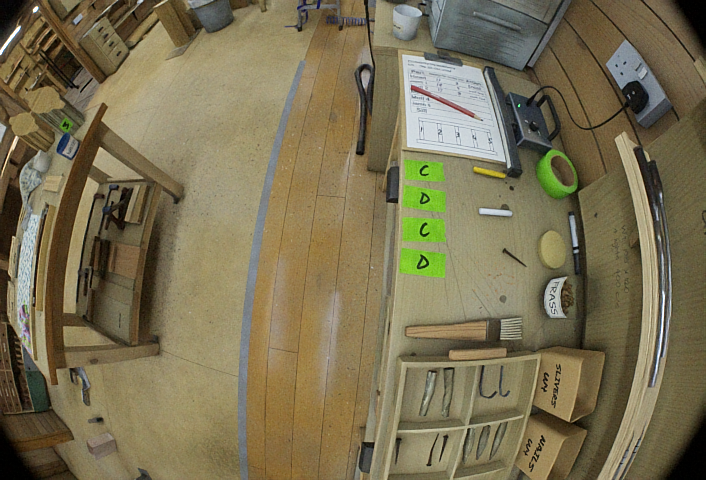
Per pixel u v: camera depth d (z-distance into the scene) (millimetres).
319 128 1403
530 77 564
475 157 451
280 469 939
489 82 479
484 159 450
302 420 1025
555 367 291
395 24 549
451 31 510
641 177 157
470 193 437
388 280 877
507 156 431
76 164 523
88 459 724
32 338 327
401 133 467
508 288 394
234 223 1274
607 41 215
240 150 1383
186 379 1065
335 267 1210
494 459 303
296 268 1212
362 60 1553
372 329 1137
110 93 1710
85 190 1391
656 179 152
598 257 306
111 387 1008
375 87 752
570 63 368
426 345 376
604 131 315
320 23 1707
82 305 914
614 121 278
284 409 1040
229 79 1555
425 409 333
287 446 983
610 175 275
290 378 1082
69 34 846
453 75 509
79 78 2056
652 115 161
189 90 1558
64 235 536
